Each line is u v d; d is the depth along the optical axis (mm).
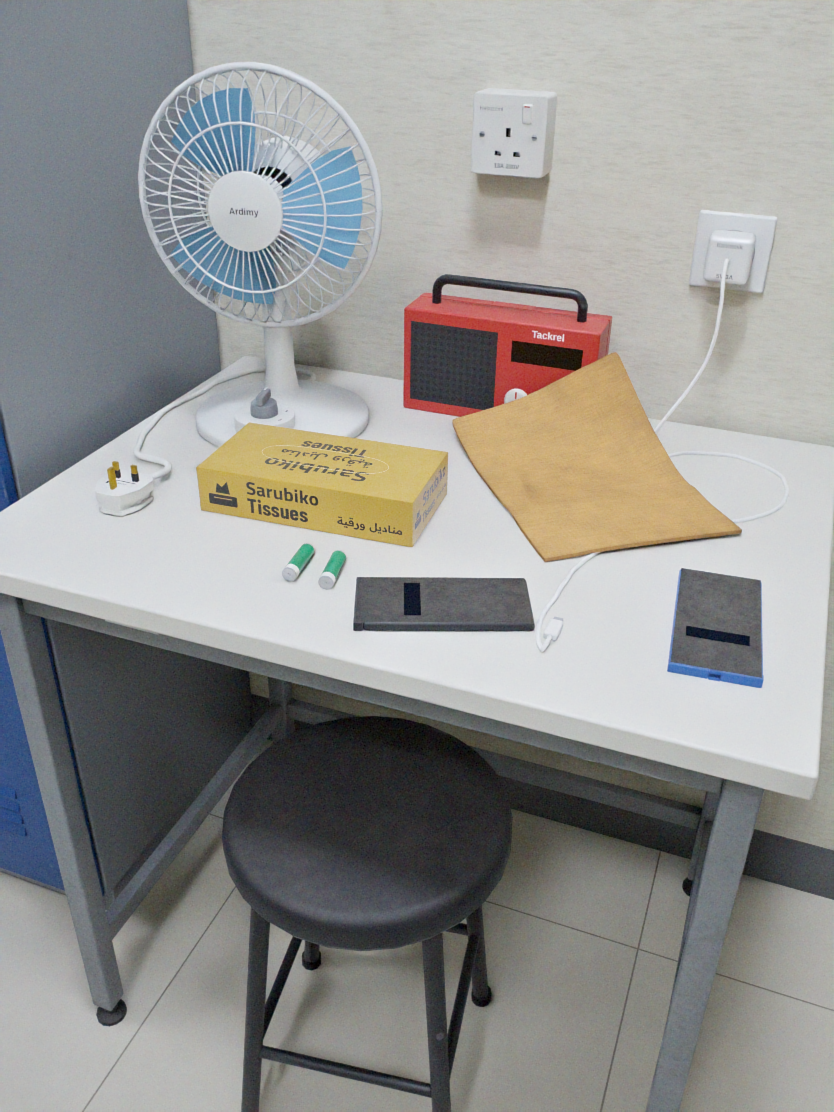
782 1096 1269
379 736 1155
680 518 1014
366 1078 1120
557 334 1148
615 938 1470
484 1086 1275
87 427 1192
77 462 1188
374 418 1239
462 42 1131
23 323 1058
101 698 1333
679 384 1232
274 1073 1286
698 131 1088
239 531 994
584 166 1148
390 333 1340
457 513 1033
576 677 801
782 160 1073
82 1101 1251
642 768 810
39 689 1046
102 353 1191
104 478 1032
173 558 948
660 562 955
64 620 981
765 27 1020
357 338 1362
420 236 1260
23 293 1049
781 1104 1260
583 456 1135
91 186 1115
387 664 812
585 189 1160
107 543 971
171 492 1063
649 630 858
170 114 1222
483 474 1100
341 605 884
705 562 956
